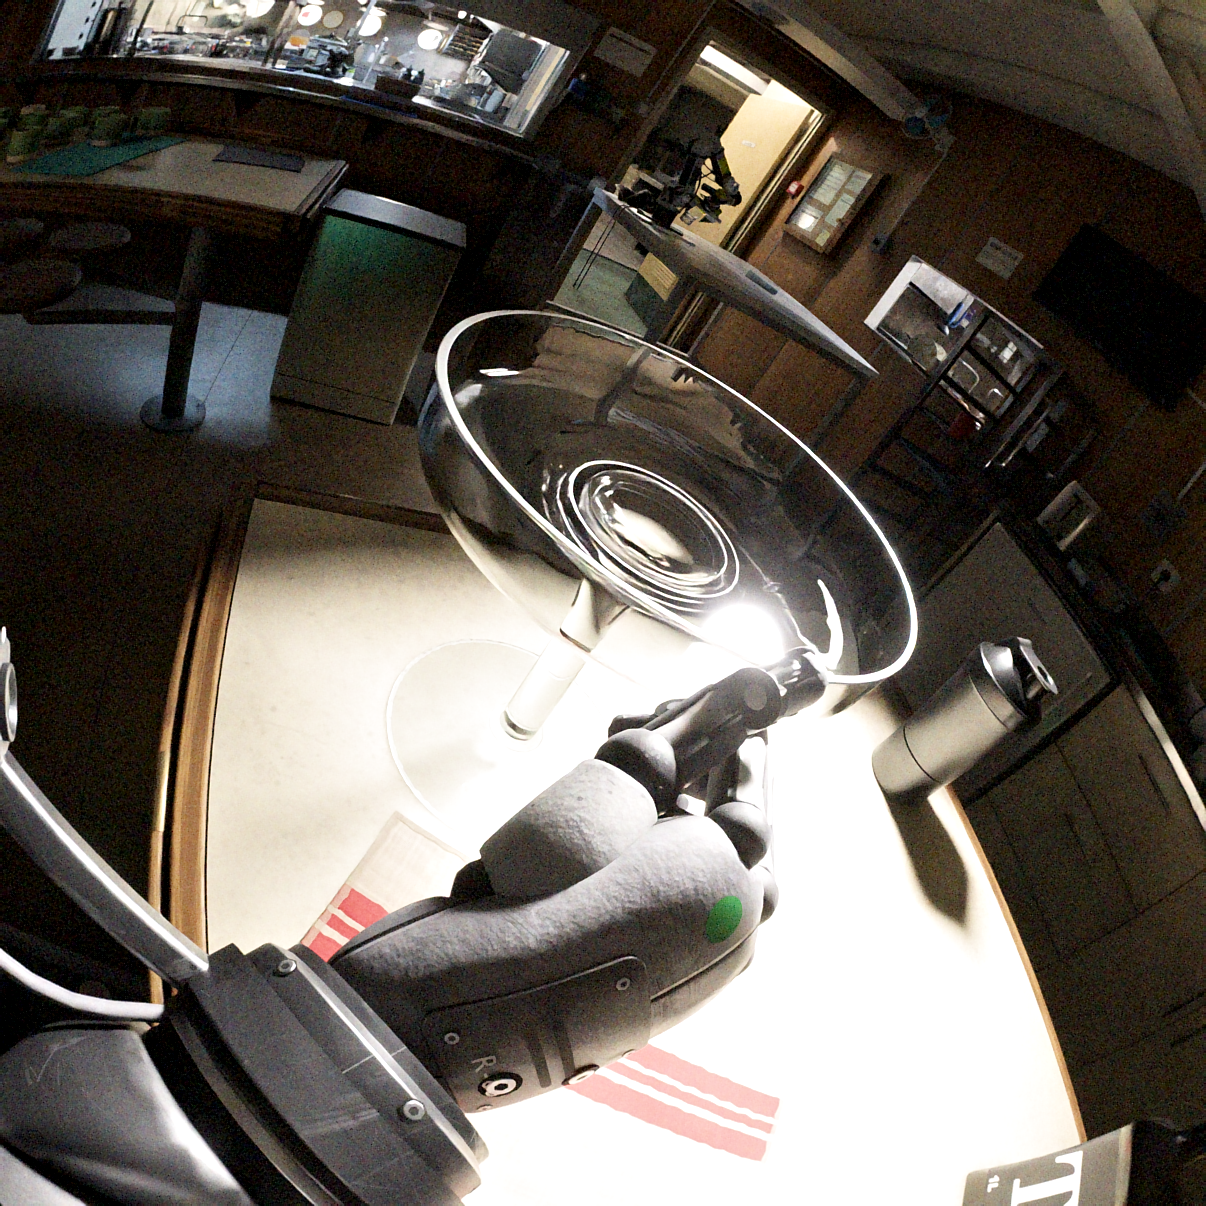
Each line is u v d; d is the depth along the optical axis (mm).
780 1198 248
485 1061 85
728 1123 280
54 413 1212
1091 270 1552
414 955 90
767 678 136
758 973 373
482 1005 86
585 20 2233
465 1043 84
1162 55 556
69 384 1302
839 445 2760
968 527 2135
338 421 1809
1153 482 1469
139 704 946
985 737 498
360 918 286
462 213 2975
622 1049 100
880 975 412
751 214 3388
